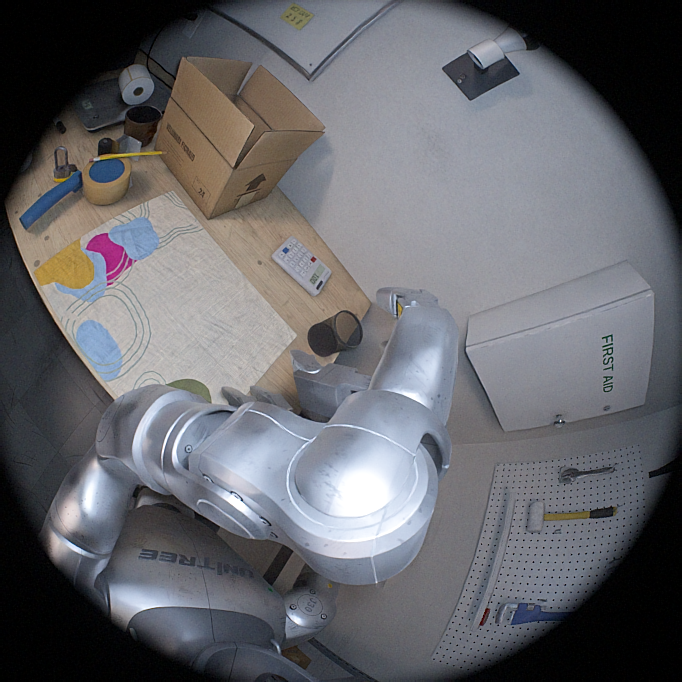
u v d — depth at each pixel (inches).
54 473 21.49
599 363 14.48
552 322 16.00
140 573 4.78
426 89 12.92
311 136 15.82
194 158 14.61
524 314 18.95
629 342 11.76
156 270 14.78
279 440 3.53
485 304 23.47
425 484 2.59
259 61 14.79
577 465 22.32
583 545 13.92
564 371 17.00
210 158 14.10
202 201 17.22
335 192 23.07
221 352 16.93
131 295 13.28
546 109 9.38
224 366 16.84
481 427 35.99
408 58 11.39
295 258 23.08
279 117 16.84
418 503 2.37
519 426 23.85
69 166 9.10
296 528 2.30
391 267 26.14
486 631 13.09
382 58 12.10
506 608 13.94
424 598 22.51
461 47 8.96
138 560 5.33
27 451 18.62
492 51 6.48
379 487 2.49
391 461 2.78
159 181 15.74
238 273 19.39
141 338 13.31
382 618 22.52
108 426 4.84
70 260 10.32
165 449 3.67
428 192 19.18
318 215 25.74
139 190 14.43
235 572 7.72
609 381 14.59
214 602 5.45
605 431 22.25
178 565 6.29
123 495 5.28
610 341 12.93
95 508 4.11
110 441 4.55
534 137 11.54
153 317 14.12
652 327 9.72
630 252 11.62
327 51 12.58
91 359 10.77
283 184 24.72
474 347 20.95
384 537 2.09
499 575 18.82
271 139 13.03
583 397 17.15
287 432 3.69
